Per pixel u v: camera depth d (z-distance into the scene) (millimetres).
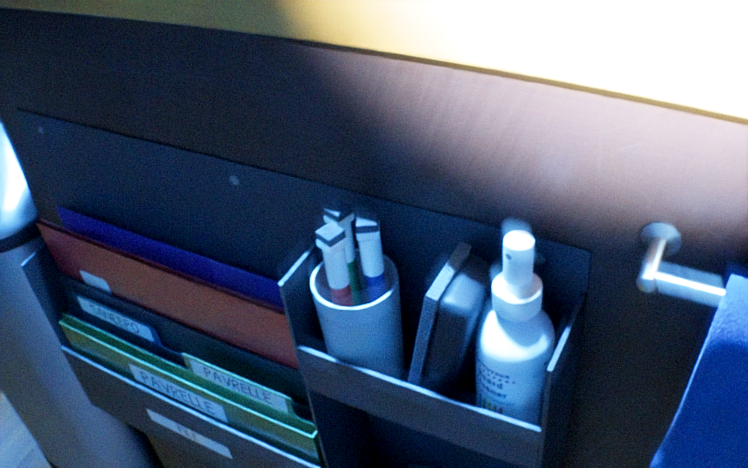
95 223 629
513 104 368
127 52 483
